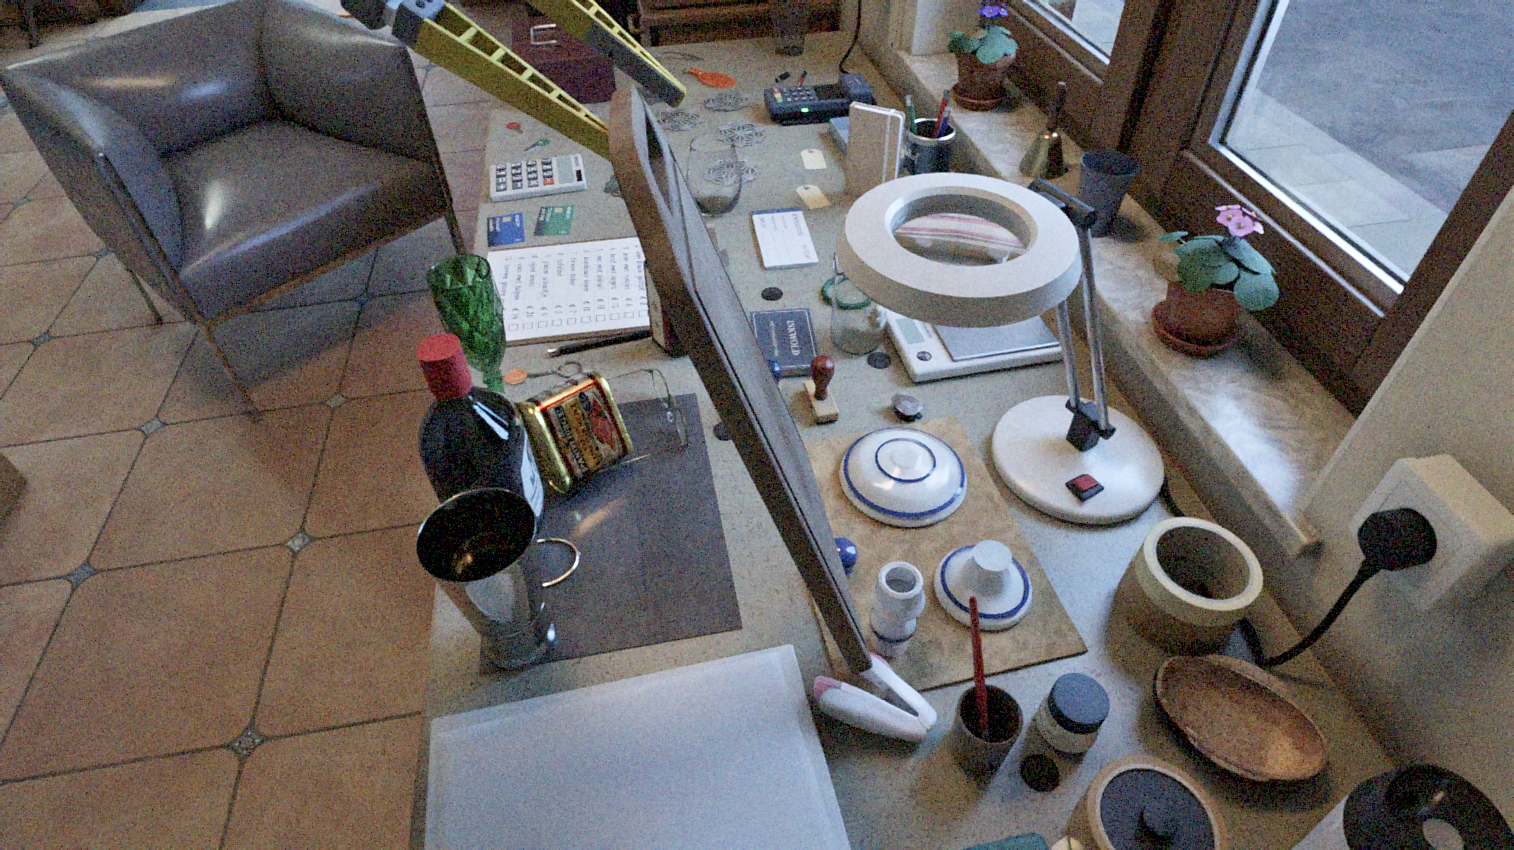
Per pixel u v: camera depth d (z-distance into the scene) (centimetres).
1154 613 68.8
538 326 103.9
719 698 66.0
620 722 64.7
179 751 140.8
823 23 189.0
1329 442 77.7
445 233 262.4
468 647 71.7
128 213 159.9
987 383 95.6
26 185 293.0
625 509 82.5
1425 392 58.1
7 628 158.7
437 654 71.2
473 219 268.4
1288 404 81.5
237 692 148.8
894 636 67.4
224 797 135.0
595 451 82.3
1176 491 83.3
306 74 199.2
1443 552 54.2
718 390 36.5
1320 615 71.0
